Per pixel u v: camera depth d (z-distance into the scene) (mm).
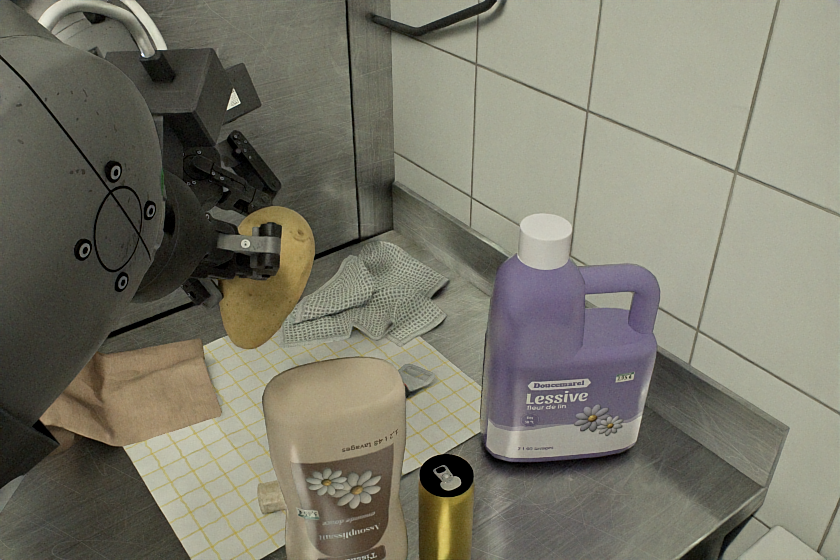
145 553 838
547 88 977
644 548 841
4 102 214
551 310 808
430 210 1263
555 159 1008
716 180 827
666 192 884
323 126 1201
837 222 738
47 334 230
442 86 1144
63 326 236
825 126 716
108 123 243
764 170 779
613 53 877
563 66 943
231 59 1063
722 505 888
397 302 1131
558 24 927
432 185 1253
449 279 1253
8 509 886
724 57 771
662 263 925
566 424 896
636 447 959
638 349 856
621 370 859
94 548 843
